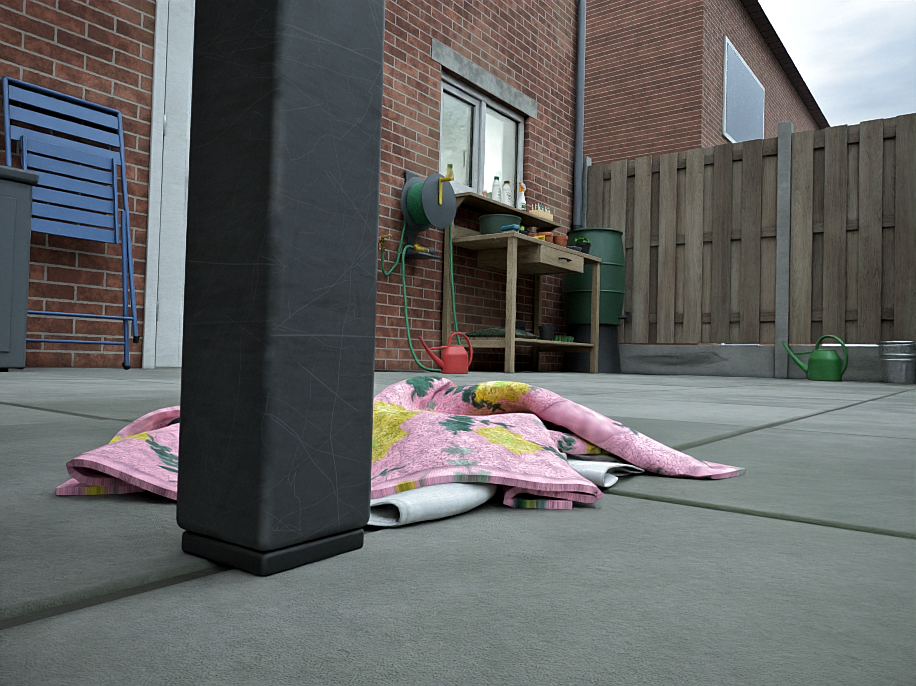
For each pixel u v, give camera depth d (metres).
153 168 2.889
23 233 2.016
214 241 0.230
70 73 2.633
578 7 5.925
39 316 2.553
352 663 0.155
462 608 0.191
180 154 3.004
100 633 0.168
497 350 5.012
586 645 0.169
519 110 5.235
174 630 0.171
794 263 4.930
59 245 2.607
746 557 0.250
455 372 3.495
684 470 0.422
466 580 0.216
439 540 0.262
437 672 0.152
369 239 0.247
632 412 1.002
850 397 1.787
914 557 0.255
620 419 0.859
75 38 2.647
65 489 0.325
